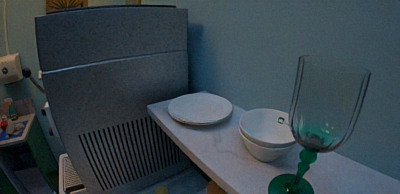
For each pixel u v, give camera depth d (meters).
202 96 0.509
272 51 0.377
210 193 0.458
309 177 0.234
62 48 0.328
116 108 0.465
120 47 0.430
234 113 0.457
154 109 0.464
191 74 0.665
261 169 0.264
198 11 0.560
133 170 0.550
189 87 0.694
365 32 0.211
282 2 0.328
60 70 0.337
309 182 0.223
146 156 0.574
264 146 0.246
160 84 0.541
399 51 0.166
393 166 0.178
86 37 0.362
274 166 0.269
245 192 0.220
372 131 0.219
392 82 0.184
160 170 0.632
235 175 0.254
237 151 0.312
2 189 0.587
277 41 0.361
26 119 0.988
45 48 0.297
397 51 0.169
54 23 0.297
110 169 0.489
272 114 0.332
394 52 0.174
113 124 0.469
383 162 0.196
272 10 0.353
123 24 0.417
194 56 0.627
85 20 0.348
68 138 0.380
